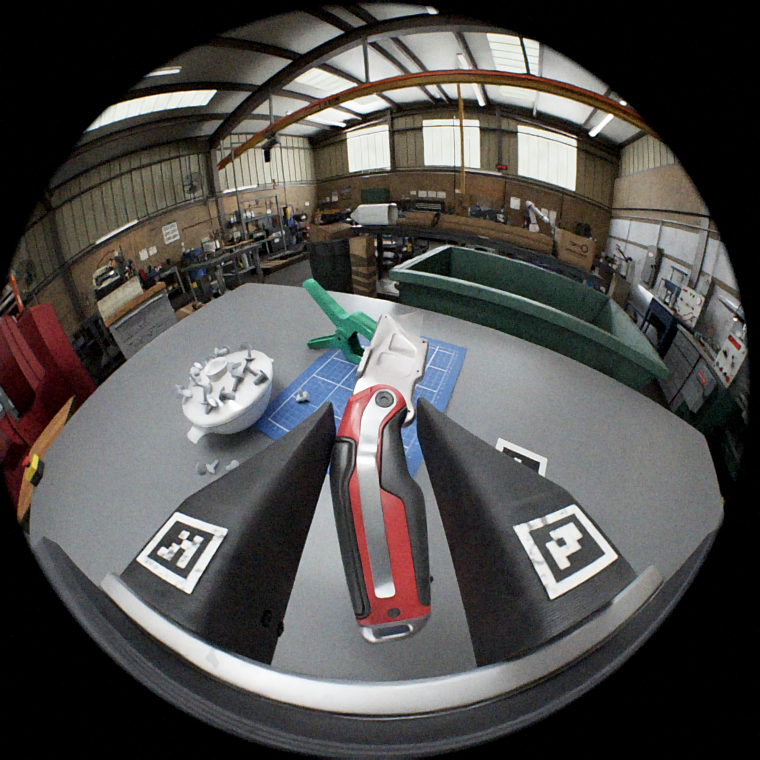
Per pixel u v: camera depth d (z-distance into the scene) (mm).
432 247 5294
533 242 1004
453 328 445
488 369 348
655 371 259
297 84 1888
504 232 1090
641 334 357
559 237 863
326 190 7114
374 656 93
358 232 1536
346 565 62
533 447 236
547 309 404
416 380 105
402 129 4351
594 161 1970
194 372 250
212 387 232
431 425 68
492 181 4347
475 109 2792
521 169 3667
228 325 531
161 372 401
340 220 1810
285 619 117
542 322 444
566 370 337
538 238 979
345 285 2158
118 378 407
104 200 1466
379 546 63
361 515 69
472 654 81
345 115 4084
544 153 2852
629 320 424
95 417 290
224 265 4052
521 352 380
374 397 91
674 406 839
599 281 810
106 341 3090
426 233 1298
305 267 4132
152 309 1016
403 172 5458
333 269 1999
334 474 77
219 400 222
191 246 4445
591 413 257
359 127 4771
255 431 280
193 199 3798
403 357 110
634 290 2283
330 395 320
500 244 1079
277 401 315
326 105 1837
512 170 3853
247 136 3722
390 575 59
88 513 126
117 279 710
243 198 5024
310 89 2230
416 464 237
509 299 448
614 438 214
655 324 1399
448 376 337
